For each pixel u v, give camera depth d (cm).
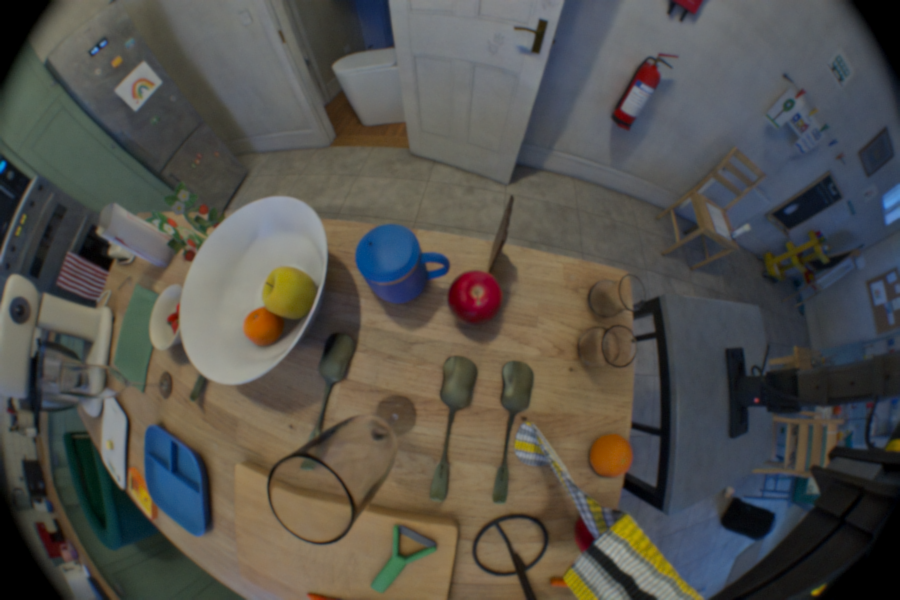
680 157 113.5
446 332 32.1
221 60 81.7
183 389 26.4
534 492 24.7
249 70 96.1
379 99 155.8
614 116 100.5
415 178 158.4
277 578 15.8
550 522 23.0
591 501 10.2
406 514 22.8
